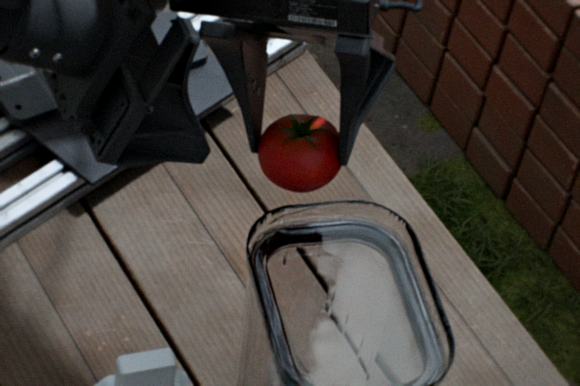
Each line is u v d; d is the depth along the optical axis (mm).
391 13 2628
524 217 2461
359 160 1492
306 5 949
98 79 942
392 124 2595
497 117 2453
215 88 1478
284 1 952
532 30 2307
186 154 1004
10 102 1419
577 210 2341
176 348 1324
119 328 1326
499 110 2434
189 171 1454
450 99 2557
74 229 1390
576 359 2320
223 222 1418
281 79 1551
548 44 2283
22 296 1335
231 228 1415
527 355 1363
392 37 2648
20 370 1285
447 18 2489
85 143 1411
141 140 979
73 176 1391
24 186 1376
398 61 2660
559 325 2358
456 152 2571
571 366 2296
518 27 2336
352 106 1049
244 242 1406
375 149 1504
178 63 940
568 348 2331
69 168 1395
